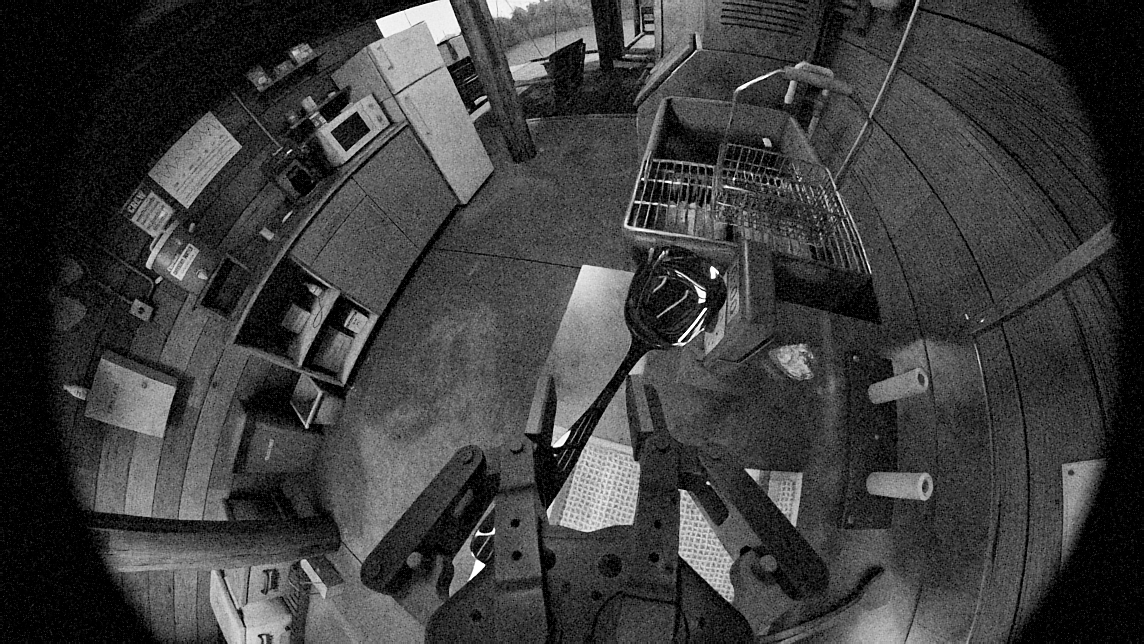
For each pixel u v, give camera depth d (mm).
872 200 497
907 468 189
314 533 782
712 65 789
